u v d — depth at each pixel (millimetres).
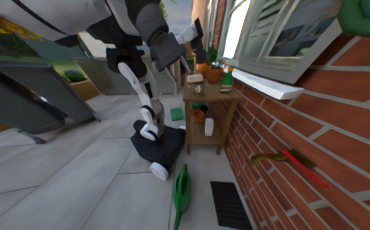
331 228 373
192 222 701
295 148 408
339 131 319
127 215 751
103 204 814
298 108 391
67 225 773
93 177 973
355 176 312
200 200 777
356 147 302
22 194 966
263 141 545
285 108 430
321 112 343
